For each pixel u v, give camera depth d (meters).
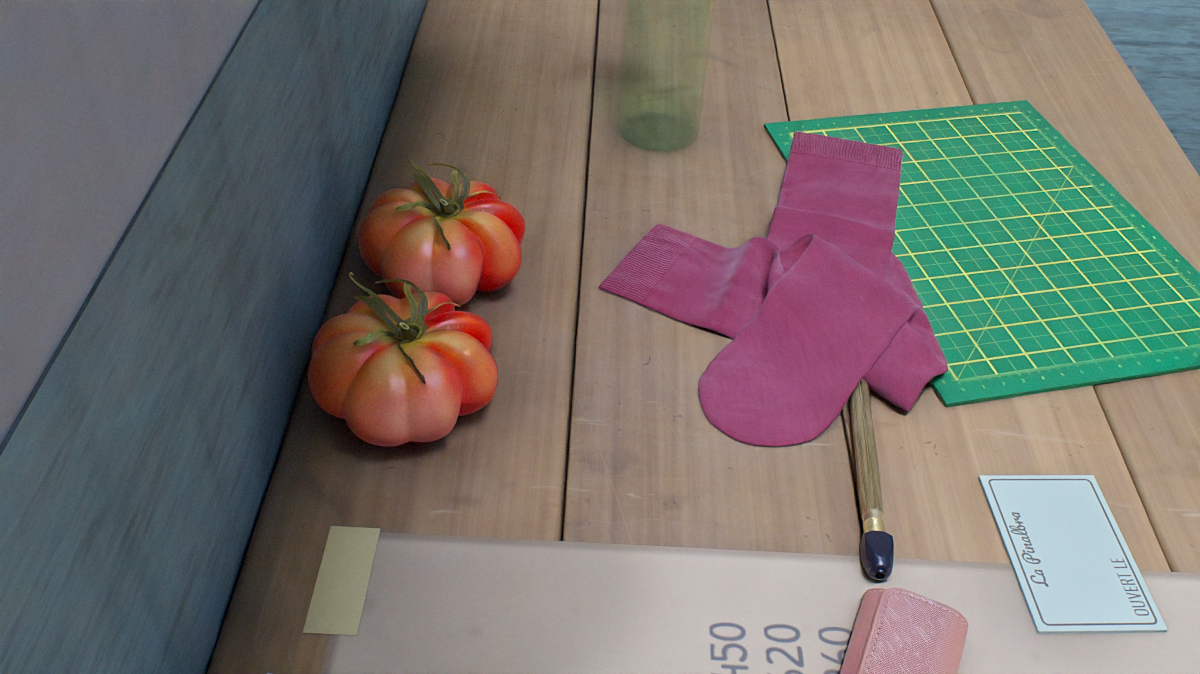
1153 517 0.579
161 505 0.428
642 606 0.520
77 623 0.361
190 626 0.467
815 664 0.502
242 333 0.515
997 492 0.581
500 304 0.676
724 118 0.851
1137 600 0.535
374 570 0.528
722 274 0.698
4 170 0.305
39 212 0.326
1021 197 0.785
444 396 0.554
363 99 0.747
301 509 0.552
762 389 0.629
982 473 0.594
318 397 0.566
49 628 0.342
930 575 0.542
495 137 0.814
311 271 0.634
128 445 0.394
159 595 0.431
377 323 0.578
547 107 0.849
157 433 0.420
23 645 0.327
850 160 0.804
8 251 0.310
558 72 0.889
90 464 0.365
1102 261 0.734
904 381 0.620
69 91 0.340
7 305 0.311
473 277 0.638
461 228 0.640
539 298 0.682
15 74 0.308
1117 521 0.574
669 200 0.766
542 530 0.551
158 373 0.418
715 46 0.936
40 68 0.322
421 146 0.800
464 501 0.562
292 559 0.530
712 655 0.503
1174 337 0.680
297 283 0.606
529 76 0.882
